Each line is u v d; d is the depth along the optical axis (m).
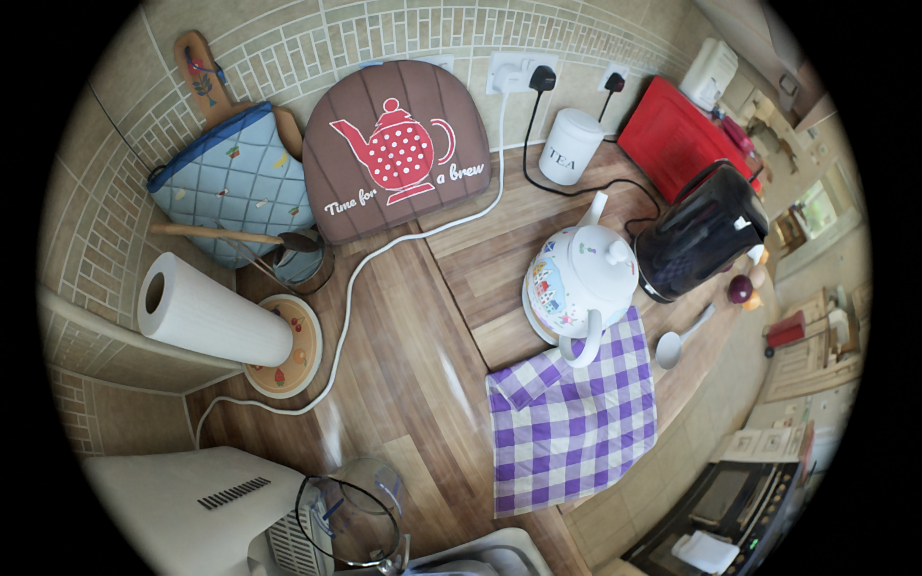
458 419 0.317
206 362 0.228
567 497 0.268
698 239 0.262
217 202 0.236
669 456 0.986
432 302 0.380
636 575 0.439
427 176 0.389
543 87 0.357
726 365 1.217
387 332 0.358
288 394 0.301
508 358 0.353
